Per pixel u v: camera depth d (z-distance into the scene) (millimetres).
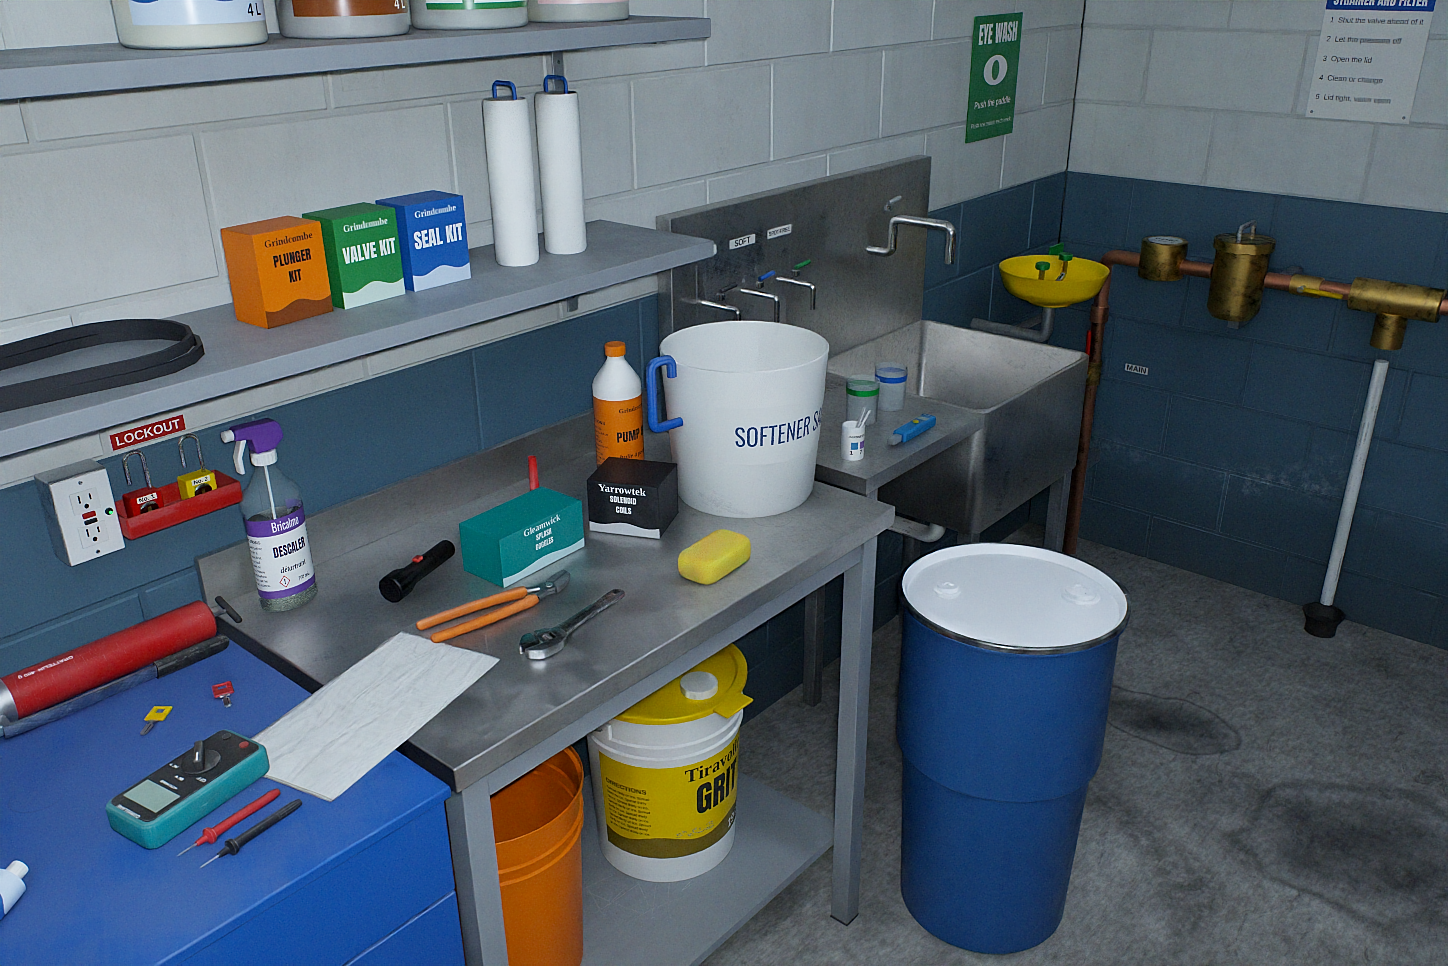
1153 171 3326
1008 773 2049
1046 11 3151
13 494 1490
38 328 1461
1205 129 3199
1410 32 2821
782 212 2455
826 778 2750
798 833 2286
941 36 2803
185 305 1593
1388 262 3012
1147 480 3635
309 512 1826
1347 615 3365
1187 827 2585
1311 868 2467
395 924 1328
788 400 1868
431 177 1834
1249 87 3094
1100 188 3440
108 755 1392
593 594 1728
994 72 3018
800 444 1925
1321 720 2936
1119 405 3617
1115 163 3389
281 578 1670
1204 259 3314
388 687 1510
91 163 1457
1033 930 2237
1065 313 3637
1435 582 3182
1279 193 3131
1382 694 3034
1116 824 2596
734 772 2171
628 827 2128
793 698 3045
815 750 2847
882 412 2393
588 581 1764
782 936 2312
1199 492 3538
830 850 2531
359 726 1435
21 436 1213
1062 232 3560
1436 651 3215
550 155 1805
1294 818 2608
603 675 1535
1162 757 2809
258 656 1634
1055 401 2629
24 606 1537
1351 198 3020
